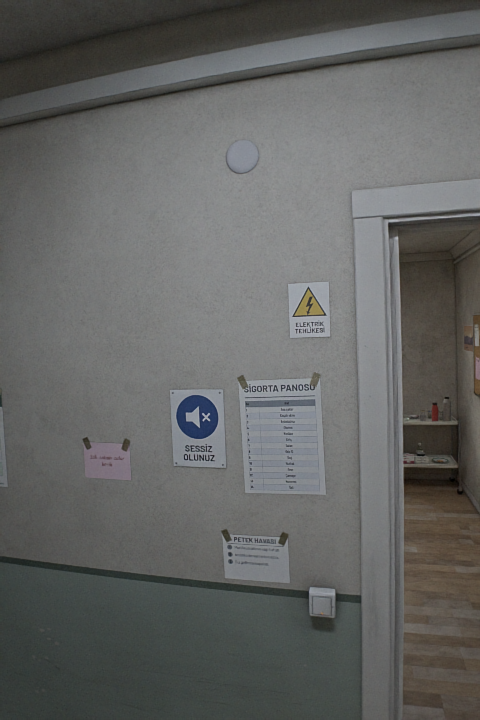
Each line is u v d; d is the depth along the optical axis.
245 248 1.143
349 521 1.114
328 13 1.062
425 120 1.024
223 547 1.197
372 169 1.059
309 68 1.081
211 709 1.234
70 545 1.317
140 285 1.218
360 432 1.086
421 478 5.332
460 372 5.028
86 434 1.282
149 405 1.229
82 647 1.328
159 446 1.229
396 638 1.139
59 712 1.365
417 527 4.050
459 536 3.822
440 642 2.514
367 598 1.101
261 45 1.067
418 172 1.034
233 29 1.121
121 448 1.255
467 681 2.202
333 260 1.092
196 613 1.228
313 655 1.154
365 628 1.105
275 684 1.183
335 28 1.061
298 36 1.083
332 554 1.129
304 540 1.144
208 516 1.205
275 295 1.131
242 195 1.138
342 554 1.122
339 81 1.066
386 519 1.080
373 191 1.050
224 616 1.209
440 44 0.988
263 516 1.167
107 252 1.237
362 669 1.114
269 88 1.107
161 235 1.196
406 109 1.033
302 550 1.147
